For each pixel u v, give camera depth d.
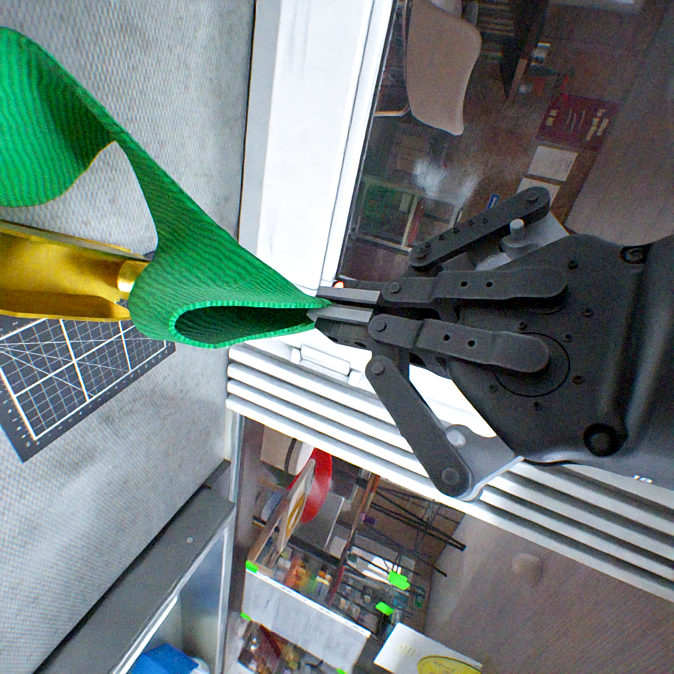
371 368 0.145
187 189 0.371
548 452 0.107
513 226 0.143
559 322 0.120
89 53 0.244
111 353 0.347
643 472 0.096
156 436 0.467
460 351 0.126
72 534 0.384
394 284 0.157
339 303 0.177
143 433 0.440
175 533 0.573
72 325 0.298
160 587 0.505
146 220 0.337
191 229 0.224
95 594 0.458
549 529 0.503
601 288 0.118
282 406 0.573
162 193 0.223
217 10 0.328
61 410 0.316
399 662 0.747
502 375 0.122
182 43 0.307
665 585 0.460
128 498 0.455
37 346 0.277
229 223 0.458
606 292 0.117
